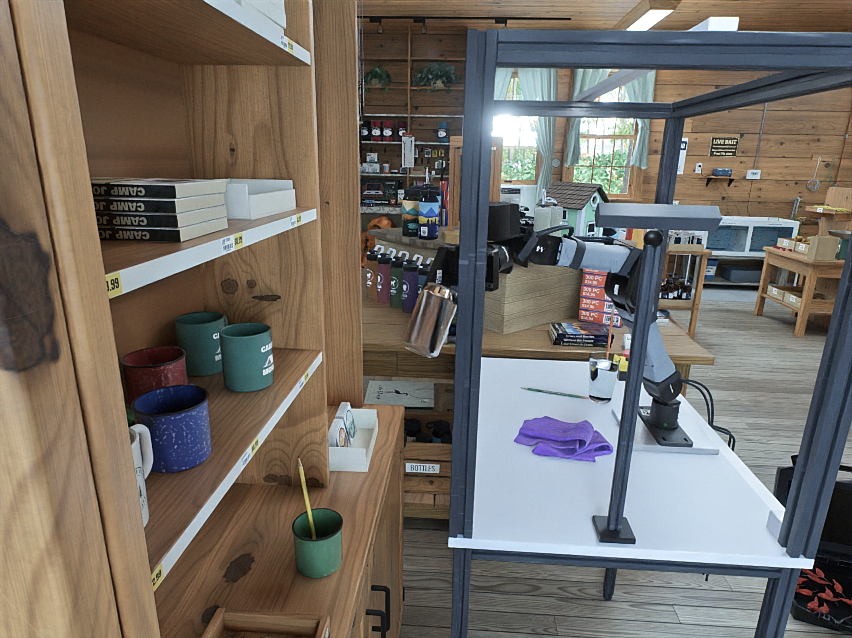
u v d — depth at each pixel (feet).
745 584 6.666
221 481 2.095
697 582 6.680
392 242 8.478
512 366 5.521
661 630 5.980
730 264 23.893
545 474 3.627
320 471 3.805
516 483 3.518
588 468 3.710
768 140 22.380
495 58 2.302
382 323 7.259
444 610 6.180
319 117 4.381
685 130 22.466
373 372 6.828
